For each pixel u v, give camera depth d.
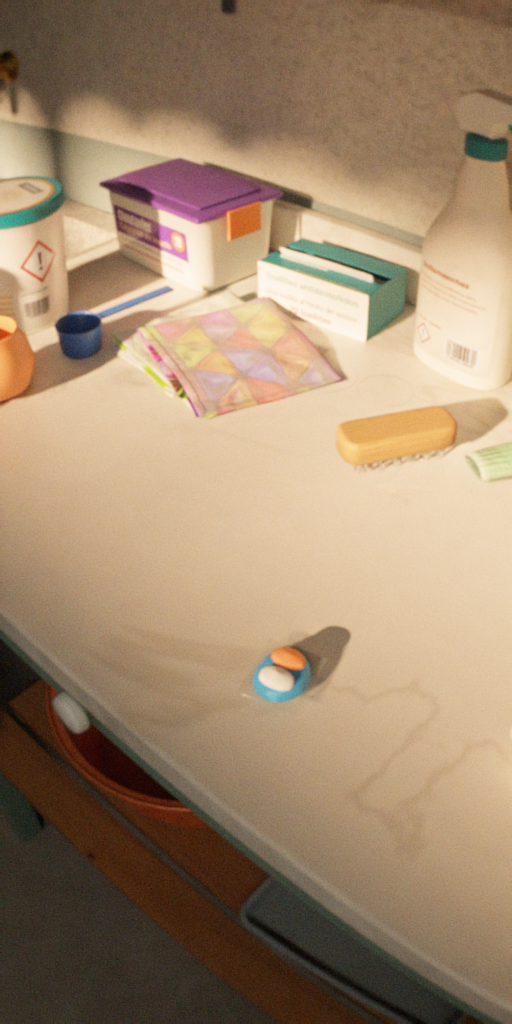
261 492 0.647
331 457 0.678
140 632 0.545
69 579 0.581
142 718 0.495
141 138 1.051
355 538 0.608
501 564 0.587
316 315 0.829
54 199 0.763
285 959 1.180
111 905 1.251
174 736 0.486
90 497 0.645
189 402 0.726
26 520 0.626
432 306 0.737
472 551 0.597
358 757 0.473
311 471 0.665
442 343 0.747
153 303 0.874
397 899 0.405
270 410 0.727
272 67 0.845
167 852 1.022
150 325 0.817
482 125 0.618
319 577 0.580
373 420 0.655
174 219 0.844
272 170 0.929
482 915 0.394
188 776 0.466
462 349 0.732
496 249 0.664
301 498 0.641
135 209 0.887
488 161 0.634
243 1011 1.111
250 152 0.937
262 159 0.930
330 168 0.871
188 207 0.838
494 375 0.737
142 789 1.088
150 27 0.928
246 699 0.505
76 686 0.521
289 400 0.737
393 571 0.584
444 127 0.747
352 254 0.847
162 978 1.154
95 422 0.717
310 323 0.838
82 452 0.687
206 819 0.583
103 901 1.256
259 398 0.735
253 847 0.453
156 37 0.931
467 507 0.632
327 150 0.860
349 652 0.531
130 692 0.510
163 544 0.606
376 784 0.459
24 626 0.549
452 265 0.695
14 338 0.710
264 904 0.960
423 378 0.763
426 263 0.723
